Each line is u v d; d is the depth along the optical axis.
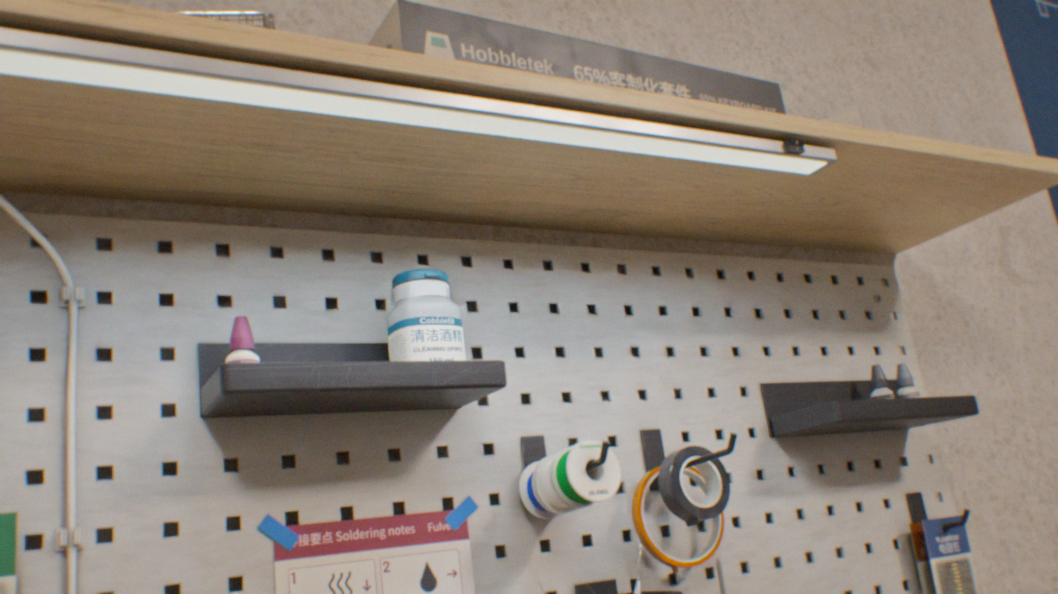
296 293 0.683
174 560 0.589
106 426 0.594
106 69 0.475
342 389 0.586
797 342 0.917
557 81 0.604
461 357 0.653
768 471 0.847
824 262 0.973
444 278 0.671
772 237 0.945
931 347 1.047
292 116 0.580
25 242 0.605
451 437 0.707
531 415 0.746
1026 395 1.104
